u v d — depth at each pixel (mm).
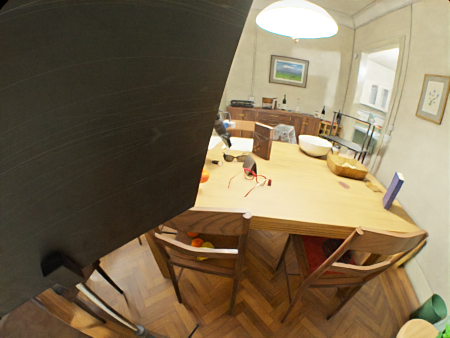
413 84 951
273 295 1071
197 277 1171
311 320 906
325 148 1034
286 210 628
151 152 146
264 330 876
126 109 99
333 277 696
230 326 898
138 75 87
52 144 73
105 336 732
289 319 926
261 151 1020
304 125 2665
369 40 1442
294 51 2262
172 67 98
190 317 930
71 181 101
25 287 103
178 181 210
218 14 81
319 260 781
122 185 147
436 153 840
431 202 917
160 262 1018
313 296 1046
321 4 1452
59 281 127
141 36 67
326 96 2627
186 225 465
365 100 3662
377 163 1784
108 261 1190
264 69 2571
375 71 3244
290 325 893
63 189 99
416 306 799
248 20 2038
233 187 744
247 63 2551
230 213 434
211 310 979
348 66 2167
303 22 566
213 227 465
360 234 382
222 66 125
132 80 87
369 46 1482
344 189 786
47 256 116
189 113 144
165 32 74
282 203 663
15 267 84
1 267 69
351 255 794
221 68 126
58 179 90
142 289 1047
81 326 732
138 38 67
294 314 951
